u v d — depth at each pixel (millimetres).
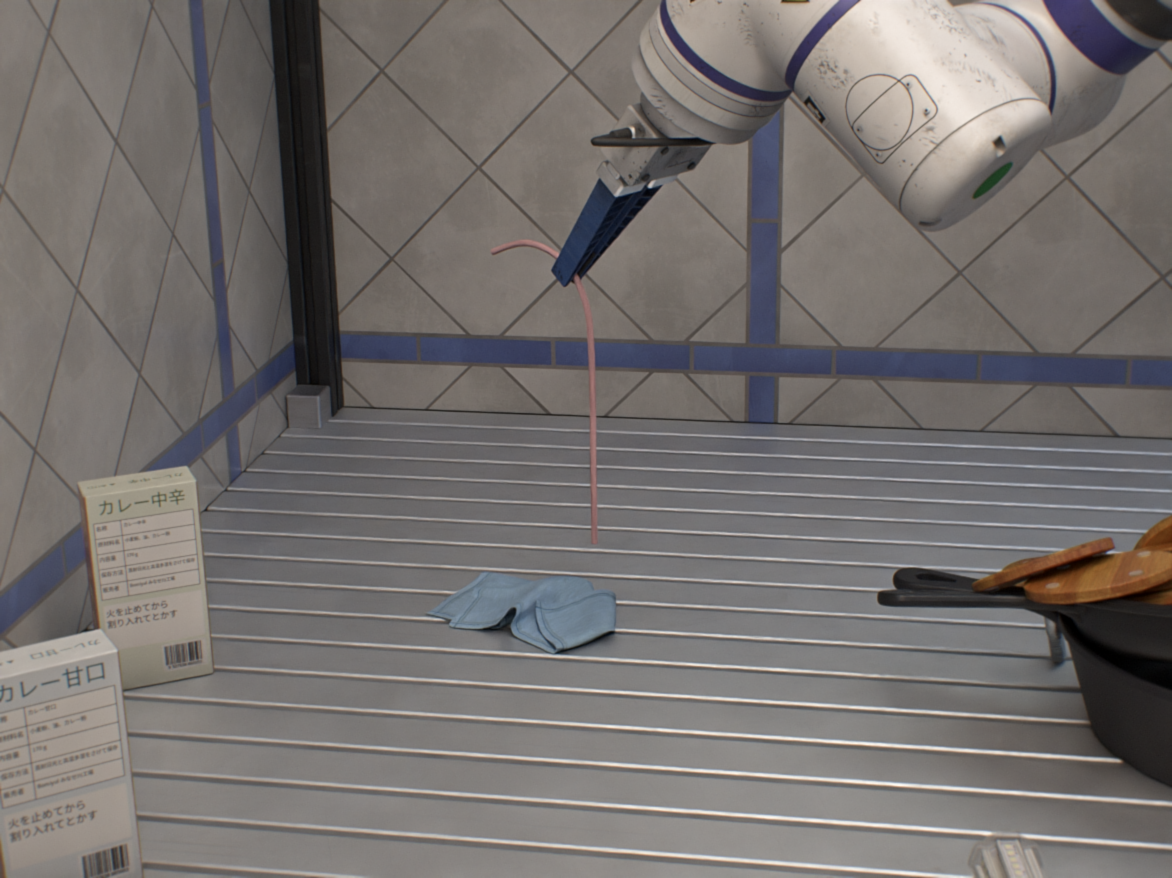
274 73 1821
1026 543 1573
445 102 1841
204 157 1647
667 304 1871
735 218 1830
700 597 1476
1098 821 1141
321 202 1862
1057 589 1174
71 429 1400
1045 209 1775
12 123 1287
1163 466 1750
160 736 1274
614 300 1879
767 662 1361
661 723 1273
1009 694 1306
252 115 1765
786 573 1519
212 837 1140
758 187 1815
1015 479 1722
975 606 1219
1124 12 1059
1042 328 1813
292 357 1913
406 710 1297
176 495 1304
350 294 1927
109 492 1285
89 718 1044
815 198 1809
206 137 1650
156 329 1555
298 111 1838
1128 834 1126
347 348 1947
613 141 1126
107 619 1311
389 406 1961
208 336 1674
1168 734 1152
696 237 1843
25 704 1022
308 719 1287
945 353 1839
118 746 1058
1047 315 1808
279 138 1842
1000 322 1819
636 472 1757
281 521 1650
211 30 1651
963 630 1409
